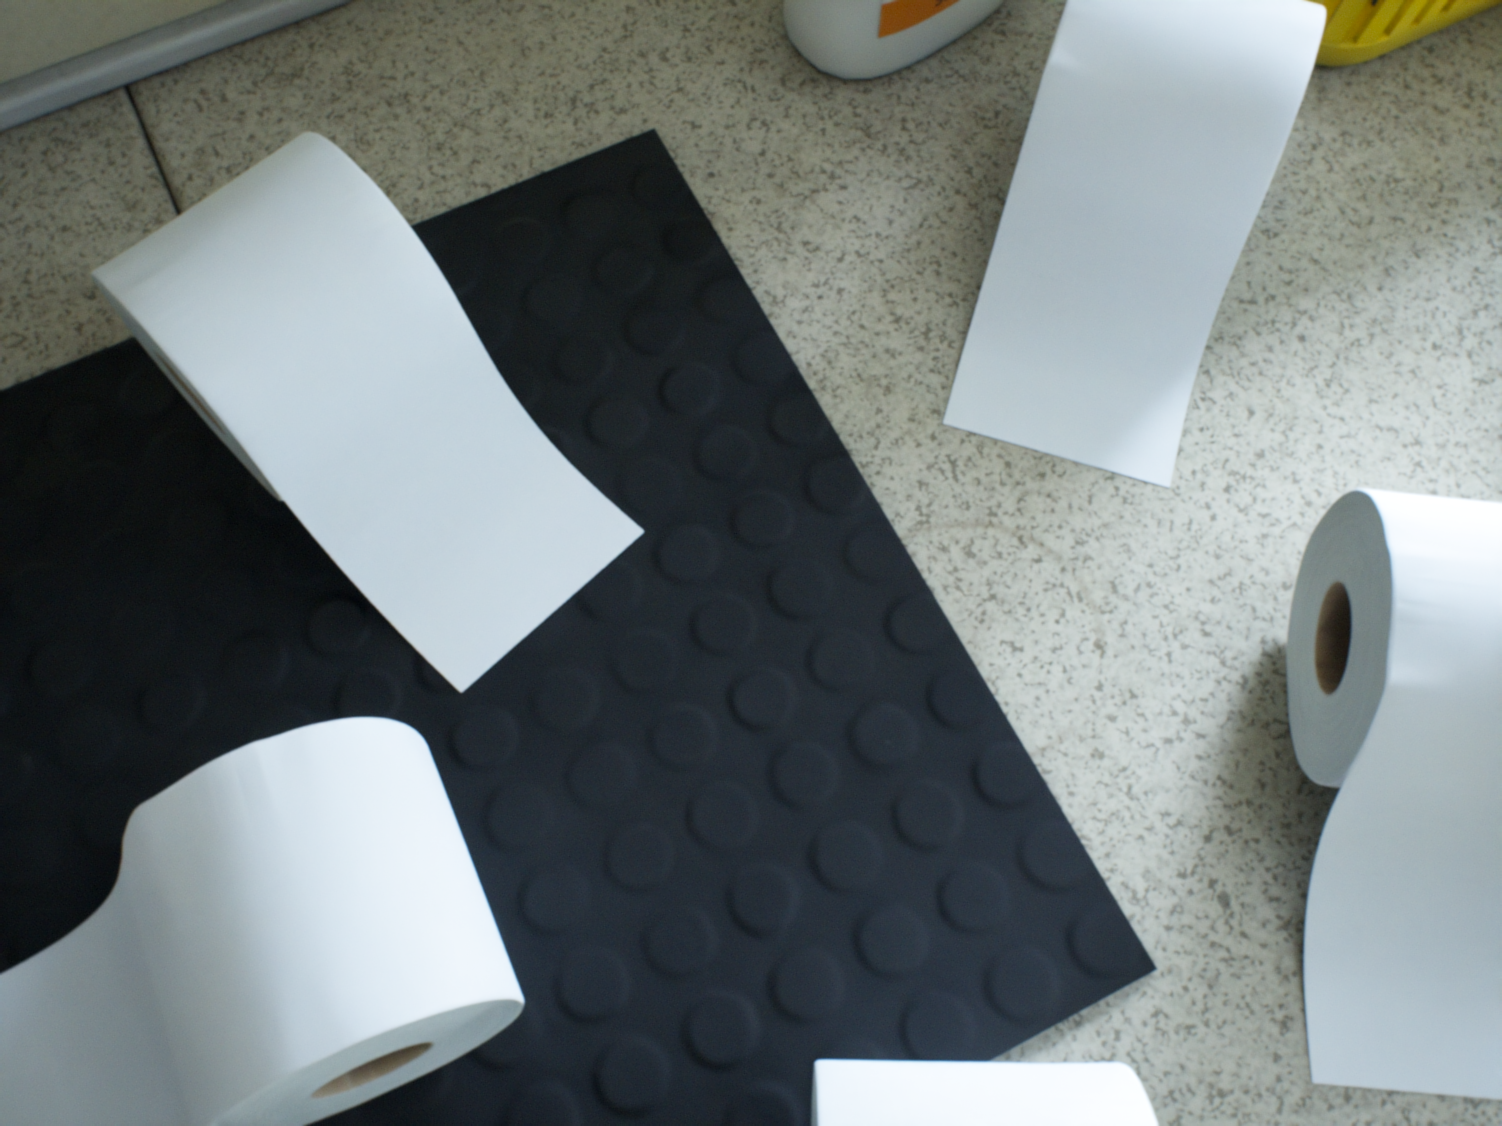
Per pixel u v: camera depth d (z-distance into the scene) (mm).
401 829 337
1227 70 419
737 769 411
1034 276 464
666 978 388
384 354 408
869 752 412
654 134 502
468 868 355
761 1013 384
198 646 428
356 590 434
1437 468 450
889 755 412
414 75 519
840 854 400
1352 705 369
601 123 509
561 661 424
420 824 343
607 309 473
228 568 438
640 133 507
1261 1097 377
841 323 475
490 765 412
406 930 323
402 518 431
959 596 435
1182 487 449
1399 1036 382
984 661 427
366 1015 310
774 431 454
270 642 428
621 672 423
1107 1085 324
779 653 424
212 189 500
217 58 524
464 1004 322
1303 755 403
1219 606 433
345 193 397
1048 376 464
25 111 507
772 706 418
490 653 425
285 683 423
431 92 516
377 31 528
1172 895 399
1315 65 516
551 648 426
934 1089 321
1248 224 435
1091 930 391
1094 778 412
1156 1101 377
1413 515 362
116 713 420
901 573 434
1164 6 424
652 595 432
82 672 425
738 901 396
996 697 422
